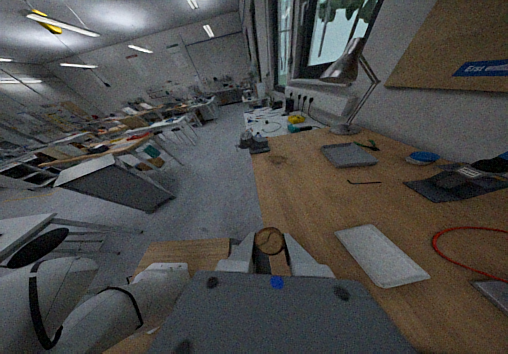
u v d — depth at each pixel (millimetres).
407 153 498
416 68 465
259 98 2893
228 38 5162
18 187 2456
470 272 229
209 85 6410
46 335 147
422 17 433
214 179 1862
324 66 1022
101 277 1058
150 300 274
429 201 339
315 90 1142
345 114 835
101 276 1065
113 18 3576
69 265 185
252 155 698
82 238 1422
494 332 181
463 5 346
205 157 2482
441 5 381
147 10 3557
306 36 1177
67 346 174
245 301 56
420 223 302
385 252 270
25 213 2028
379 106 640
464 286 217
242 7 3737
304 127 982
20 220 800
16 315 138
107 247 1275
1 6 2515
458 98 401
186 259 442
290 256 94
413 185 379
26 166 2392
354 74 410
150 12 3669
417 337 188
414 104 507
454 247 259
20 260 826
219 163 2203
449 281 225
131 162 2947
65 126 4525
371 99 671
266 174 547
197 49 5371
